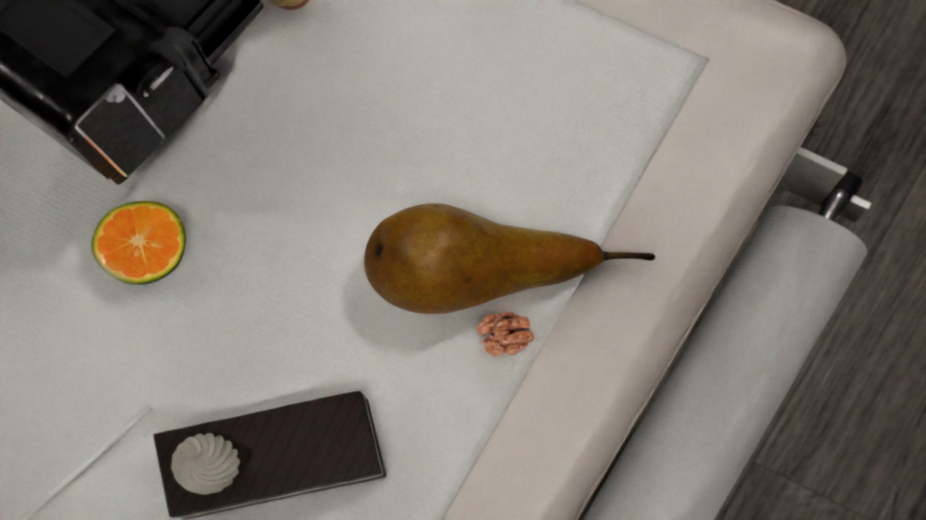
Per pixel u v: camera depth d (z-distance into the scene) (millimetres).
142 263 850
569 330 857
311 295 869
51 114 742
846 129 1630
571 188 879
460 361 855
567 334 856
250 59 909
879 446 1539
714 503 994
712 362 1007
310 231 879
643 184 878
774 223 1040
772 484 1534
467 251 800
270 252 877
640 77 895
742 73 893
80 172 895
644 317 857
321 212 882
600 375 849
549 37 904
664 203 874
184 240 853
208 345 864
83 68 746
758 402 1001
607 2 909
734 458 997
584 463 842
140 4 764
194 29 813
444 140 890
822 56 897
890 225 1600
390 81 901
